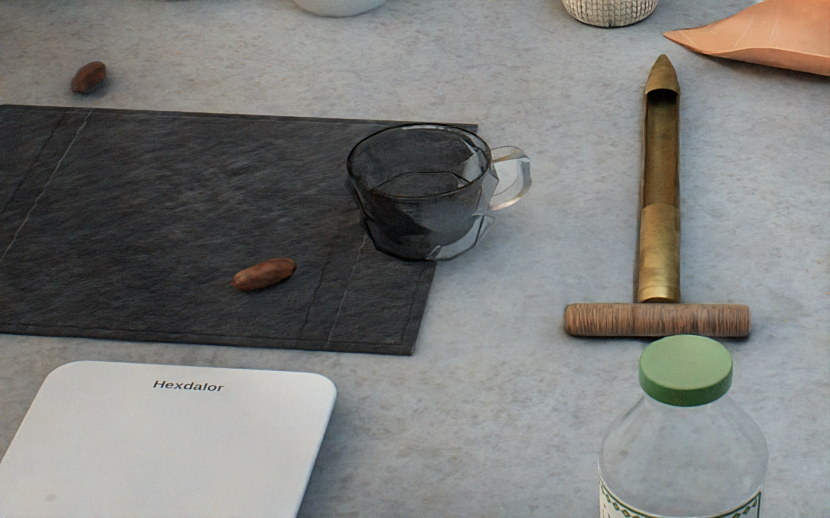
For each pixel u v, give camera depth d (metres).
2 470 1.056
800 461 1.087
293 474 1.056
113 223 1.272
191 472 1.056
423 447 1.096
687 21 1.507
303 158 1.337
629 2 1.475
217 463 1.063
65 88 1.421
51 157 1.338
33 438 1.079
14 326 1.181
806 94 1.417
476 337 1.180
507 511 1.053
